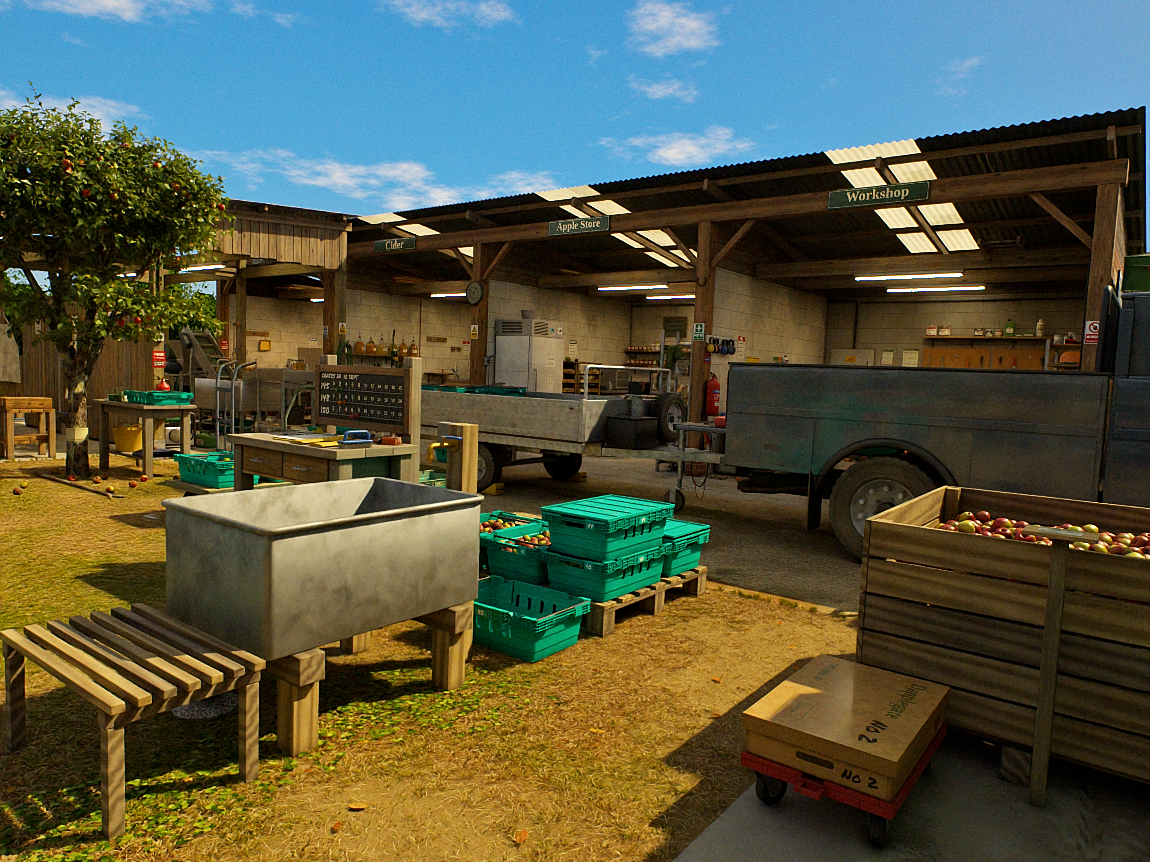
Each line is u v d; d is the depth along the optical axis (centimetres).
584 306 1325.7
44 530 515.8
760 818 212.9
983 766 246.8
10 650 229.8
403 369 417.5
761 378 545.0
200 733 246.8
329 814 207.9
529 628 313.3
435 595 278.8
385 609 260.8
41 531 512.6
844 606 415.3
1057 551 218.5
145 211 651.5
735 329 968.8
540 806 214.2
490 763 235.6
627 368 710.5
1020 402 448.9
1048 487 442.5
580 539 360.0
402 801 215.4
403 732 255.7
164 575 426.5
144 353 952.4
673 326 1388.6
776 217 856.4
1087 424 430.3
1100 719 222.4
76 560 448.3
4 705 262.2
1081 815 220.6
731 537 583.5
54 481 717.6
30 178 723.5
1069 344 827.0
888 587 256.7
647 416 745.1
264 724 257.6
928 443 480.8
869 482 504.5
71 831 194.8
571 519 359.9
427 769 233.0
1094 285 674.1
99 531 521.6
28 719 253.7
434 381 1550.9
